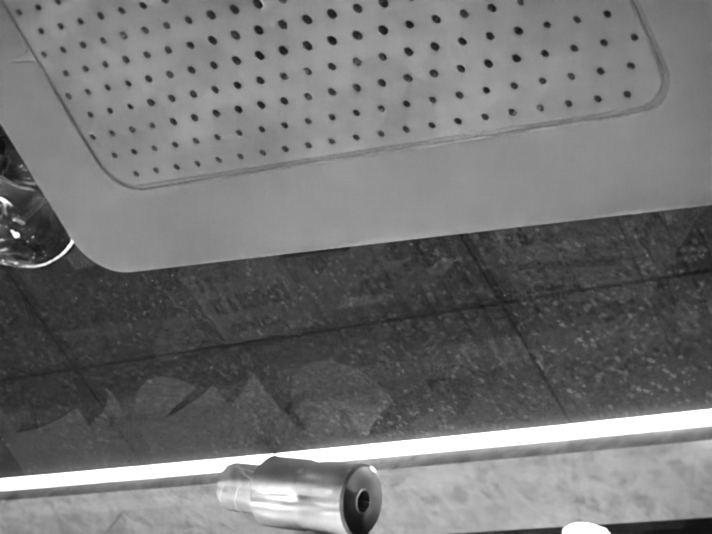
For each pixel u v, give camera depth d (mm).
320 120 257
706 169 230
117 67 270
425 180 254
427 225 259
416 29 238
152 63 266
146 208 286
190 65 262
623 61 226
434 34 237
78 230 298
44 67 277
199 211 281
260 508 347
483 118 242
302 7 245
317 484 340
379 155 255
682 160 231
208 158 272
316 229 271
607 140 235
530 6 227
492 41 234
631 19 221
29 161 293
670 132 229
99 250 299
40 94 282
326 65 250
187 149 273
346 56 247
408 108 248
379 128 252
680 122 227
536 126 239
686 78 223
